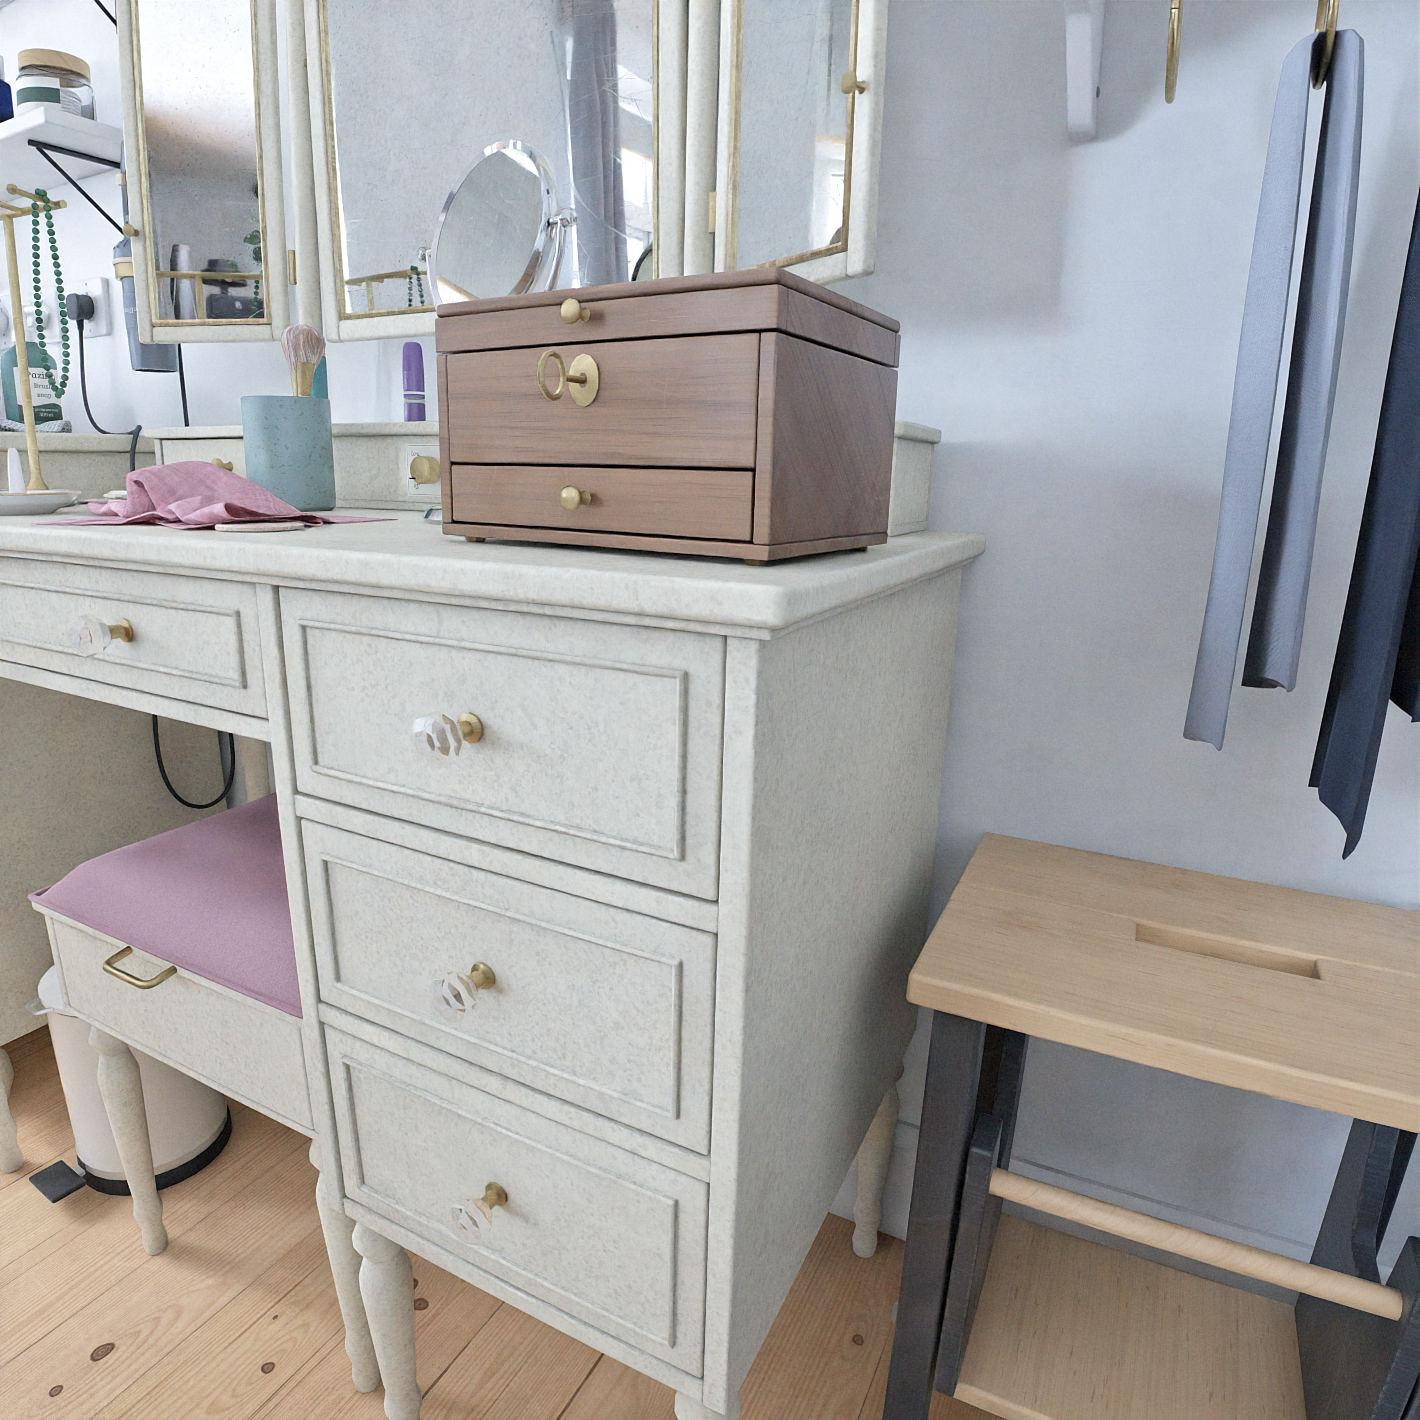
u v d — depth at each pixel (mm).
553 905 473
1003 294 725
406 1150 583
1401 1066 469
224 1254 896
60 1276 852
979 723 812
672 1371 514
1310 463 505
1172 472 698
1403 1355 479
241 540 511
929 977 557
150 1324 810
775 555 422
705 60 707
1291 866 719
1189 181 648
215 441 982
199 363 1179
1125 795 767
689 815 422
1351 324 622
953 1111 583
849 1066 645
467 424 498
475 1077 532
